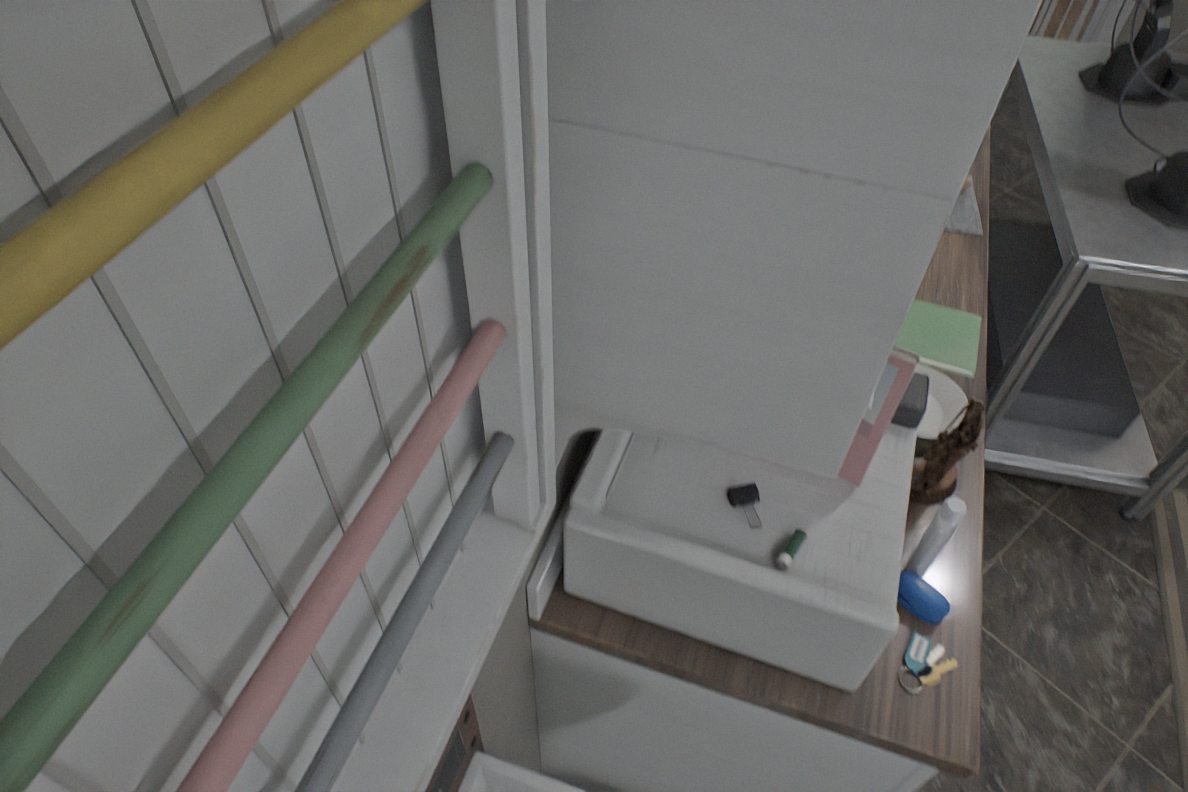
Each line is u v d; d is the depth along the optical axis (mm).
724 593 843
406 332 421
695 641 944
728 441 613
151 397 257
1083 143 1753
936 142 398
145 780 308
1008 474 2071
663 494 904
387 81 341
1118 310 2517
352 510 415
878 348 501
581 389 627
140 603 229
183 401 272
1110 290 2583
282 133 285
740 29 390
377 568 466
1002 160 3097
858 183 427
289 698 403
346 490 403
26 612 232
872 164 417
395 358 417
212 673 332
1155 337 2437
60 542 238
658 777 1233
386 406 421
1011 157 3113
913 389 974
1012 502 2012
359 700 415
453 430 525
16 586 227
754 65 401
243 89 217
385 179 360
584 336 583
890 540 872
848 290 478
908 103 389
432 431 406
